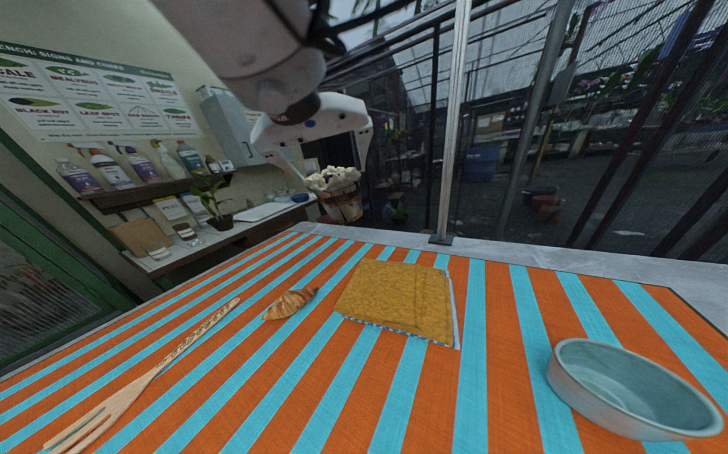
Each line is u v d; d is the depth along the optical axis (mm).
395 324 318
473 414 215
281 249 700
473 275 421
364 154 252
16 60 667
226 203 1330
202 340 371
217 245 841
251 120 1198
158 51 997
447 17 1004
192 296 513
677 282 329
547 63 856
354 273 462
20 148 694
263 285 509
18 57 669
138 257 799
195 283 573
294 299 394
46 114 726
